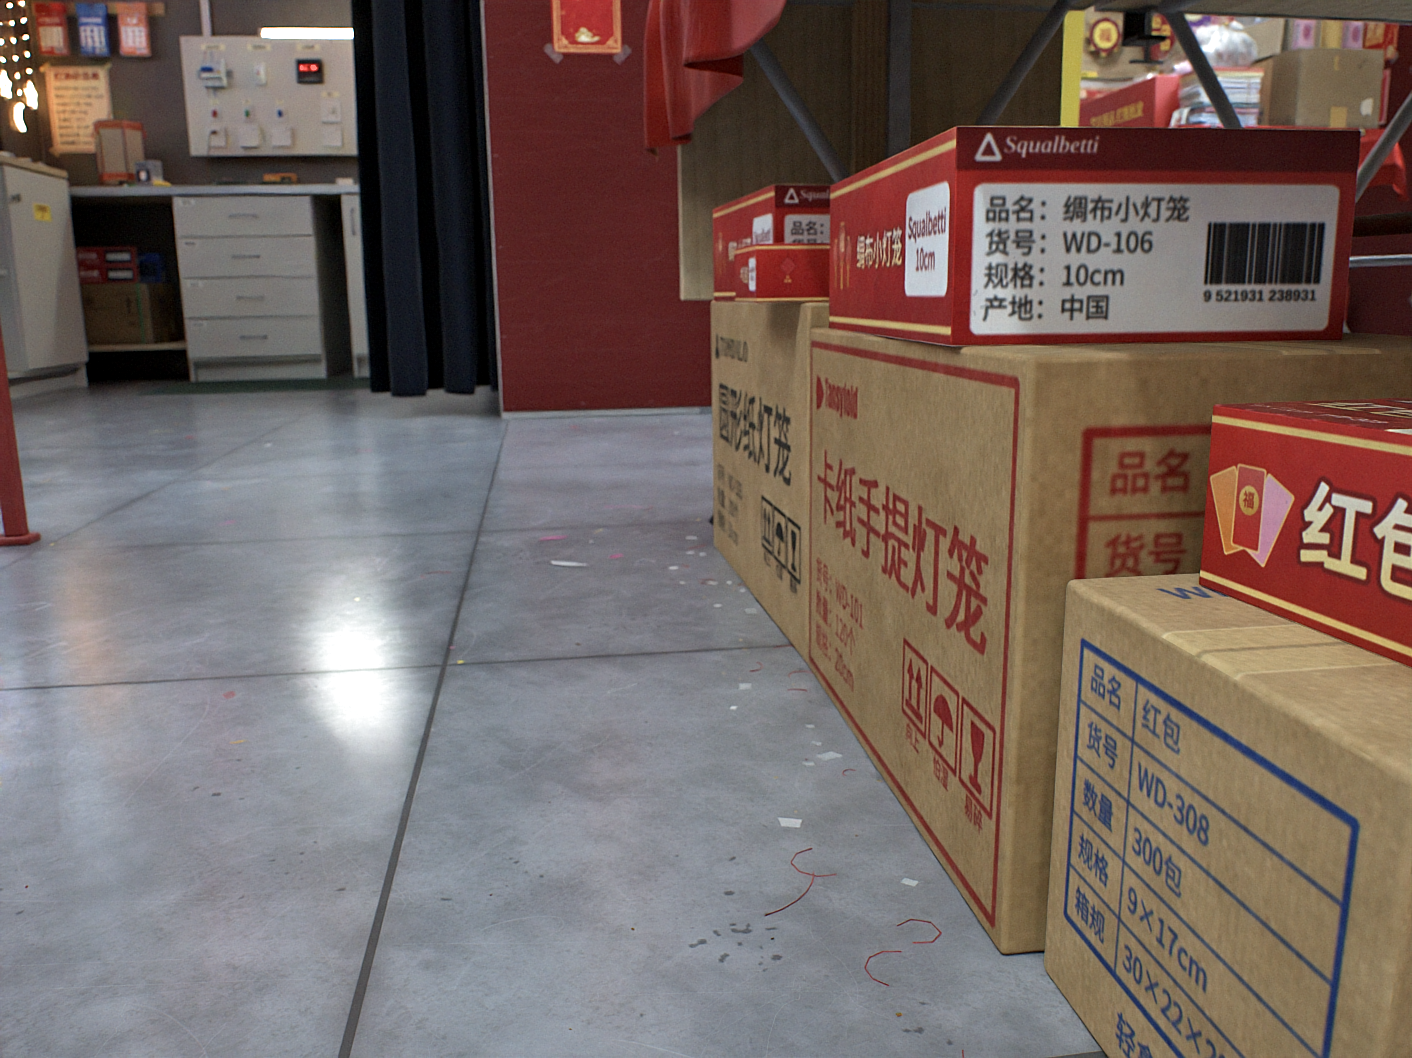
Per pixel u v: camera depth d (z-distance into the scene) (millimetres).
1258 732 366
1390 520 385
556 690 953
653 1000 531
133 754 826
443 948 575
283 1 4918
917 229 635
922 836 688
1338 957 329
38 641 1107
